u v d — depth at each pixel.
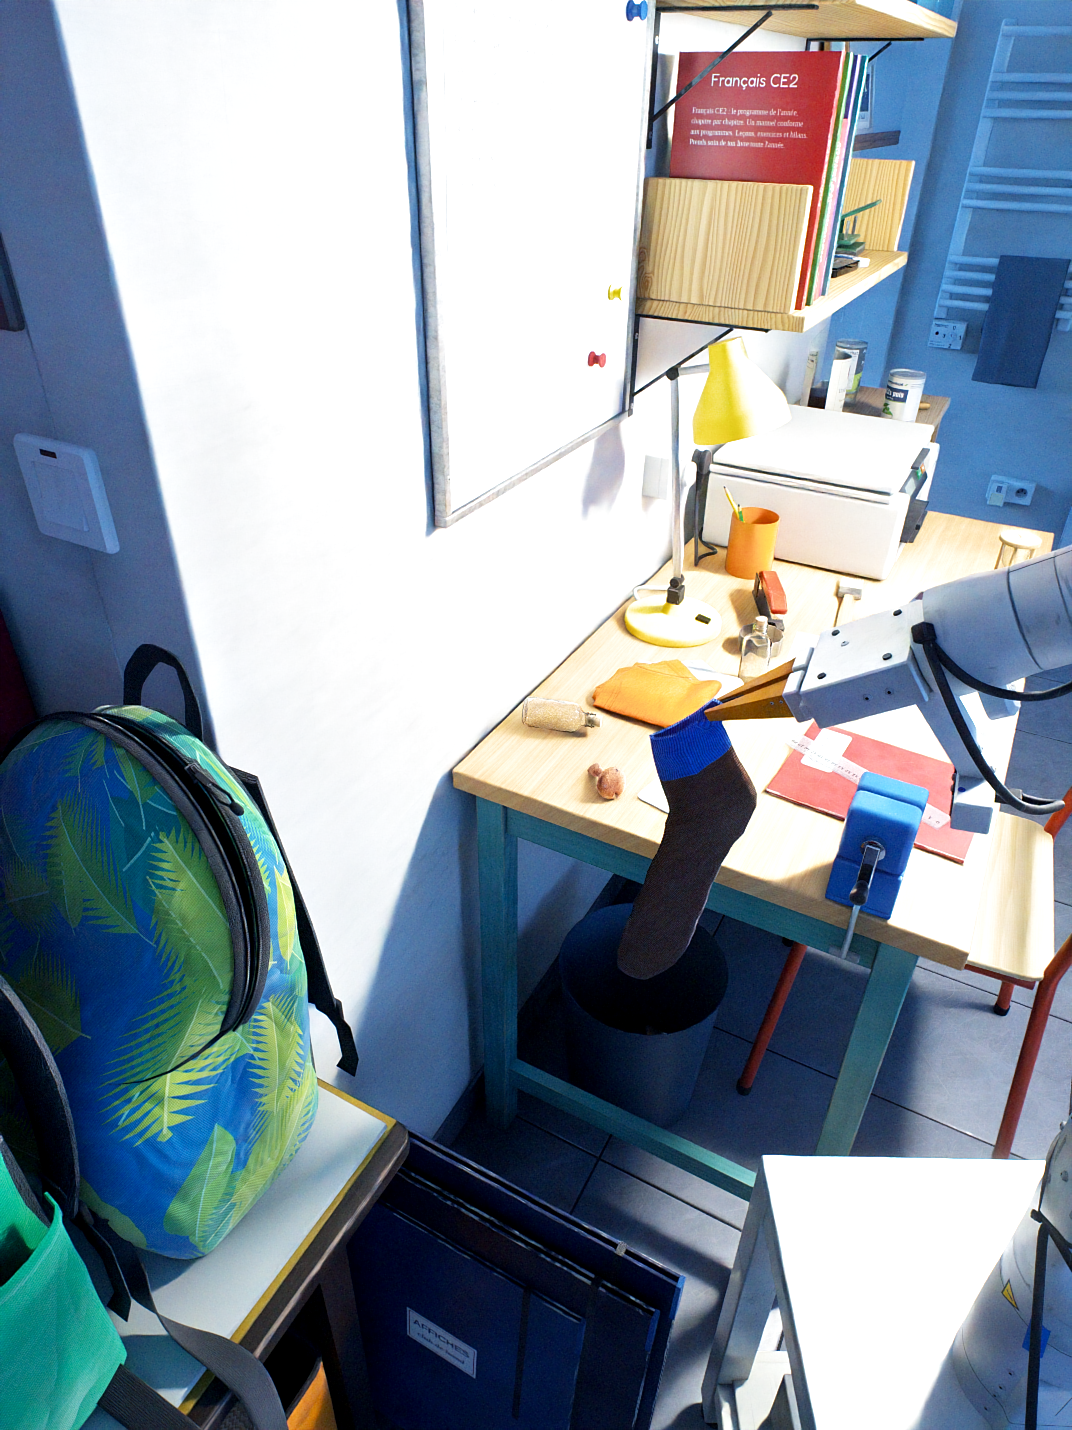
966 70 2.721
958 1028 1.719
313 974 0.796
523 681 1.278
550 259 1.007
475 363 0.934
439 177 0.804
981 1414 0.736
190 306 0.629
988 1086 1.618
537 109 0.905
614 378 1.238
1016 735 2.517
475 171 0.845
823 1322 0.790
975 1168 0.906
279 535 0.769
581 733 1.198
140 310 0.597
